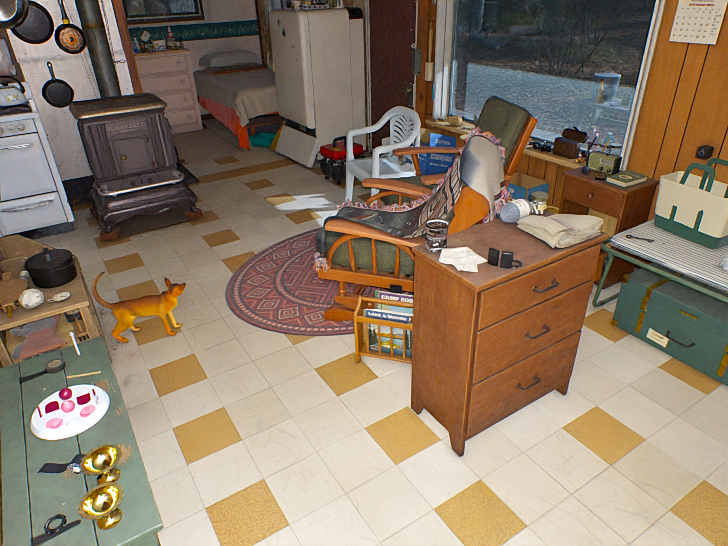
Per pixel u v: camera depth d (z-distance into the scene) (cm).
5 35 377.1
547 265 178.3
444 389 197.7
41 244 273.7
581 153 336.0
